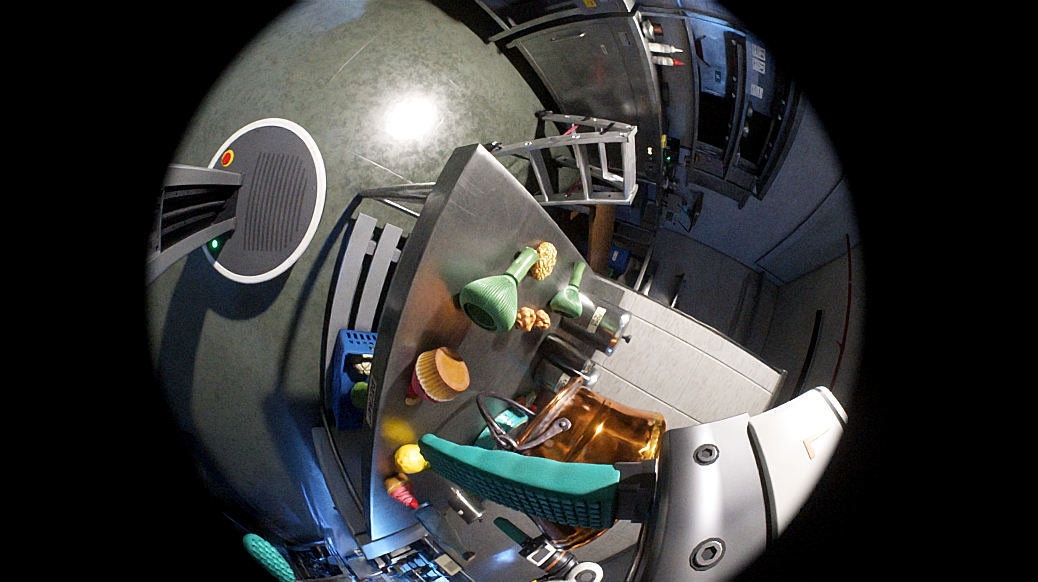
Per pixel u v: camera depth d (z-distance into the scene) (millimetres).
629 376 573
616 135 696
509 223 255
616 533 391
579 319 504
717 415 357
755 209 981
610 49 438
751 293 1730
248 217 249
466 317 269
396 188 356
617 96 755
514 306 222
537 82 993
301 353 703
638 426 212
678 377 476
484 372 362
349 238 687
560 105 1065
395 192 355
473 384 352
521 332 401
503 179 216
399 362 214
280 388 611
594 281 637
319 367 803
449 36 470
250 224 262
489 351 344
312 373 773
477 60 663
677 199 1810
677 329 507
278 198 314
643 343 567
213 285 241
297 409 708
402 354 213
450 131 847
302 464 723
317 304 725
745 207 1099
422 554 2688
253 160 185
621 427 217
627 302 618
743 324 1783
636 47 343
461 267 229
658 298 2752
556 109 1249
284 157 270
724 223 1600
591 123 862
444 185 190
